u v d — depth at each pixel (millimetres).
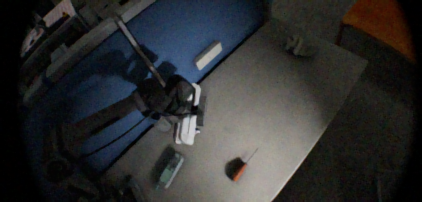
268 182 610
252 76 863
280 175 612
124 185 702
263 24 1099
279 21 1026
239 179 637
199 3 707
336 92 721
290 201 1165
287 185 1223
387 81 1418
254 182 621
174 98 507
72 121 582
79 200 722
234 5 843
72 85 528
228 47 974
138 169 745
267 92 798
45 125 516
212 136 748
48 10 2434
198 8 716
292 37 910
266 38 976
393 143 1160
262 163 648
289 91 775
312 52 814
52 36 1652
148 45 650
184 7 671
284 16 2154
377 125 1263
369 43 1668
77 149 371
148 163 749
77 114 584
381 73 1472
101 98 623
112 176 753
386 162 1113
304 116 702
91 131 383
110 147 761
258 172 635
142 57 656
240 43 1030
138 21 580
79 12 2505
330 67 789
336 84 739
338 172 1179
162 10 618
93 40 509
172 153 749
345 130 1314
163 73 763
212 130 763
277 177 611
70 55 483
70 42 3170
